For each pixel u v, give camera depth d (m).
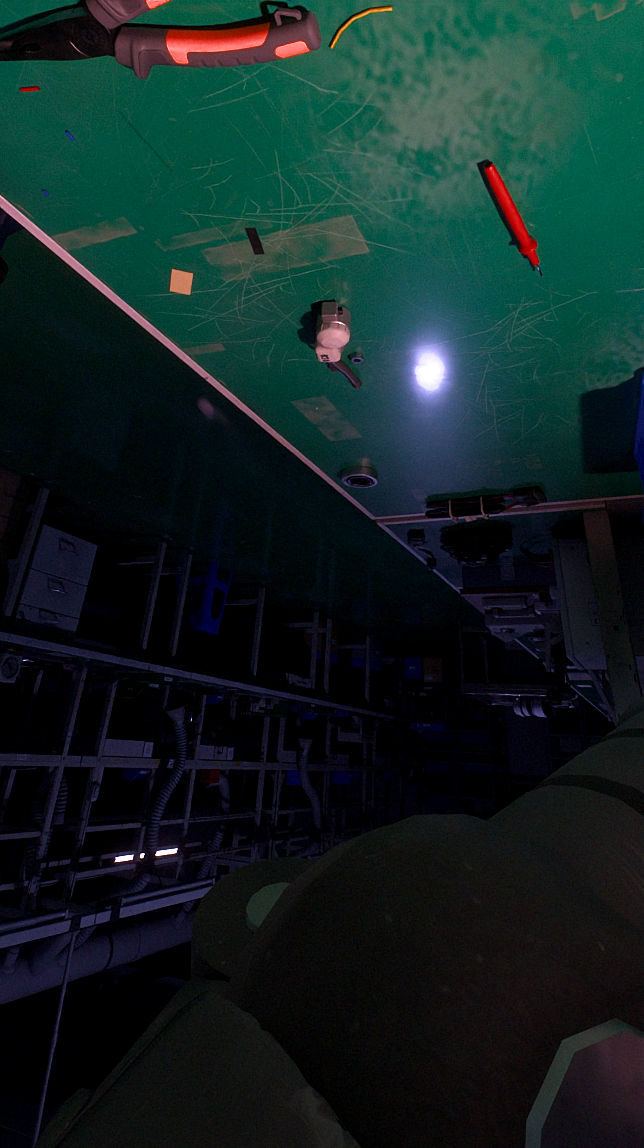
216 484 3.350
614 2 0.351
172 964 6.286
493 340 0.638
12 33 0.373
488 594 1.340
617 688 0.905
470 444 0.849
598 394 0.717
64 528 4.230
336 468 0.948
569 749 9.199
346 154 0.451
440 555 1.317
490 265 0.542
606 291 0.562
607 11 0.355
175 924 4.855
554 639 1.331
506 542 1.132
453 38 0.374
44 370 2.407
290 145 0.447
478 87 0.400
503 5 0.356
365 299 0.593
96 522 4.069
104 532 4.256
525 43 0.374
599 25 0.362
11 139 0.457
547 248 0.520
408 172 0.461
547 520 1.092
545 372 0.684
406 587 5.114
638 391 0.706
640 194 0.466
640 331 0.610
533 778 10.122
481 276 0.555
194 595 5.002
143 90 0.416
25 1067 5.176
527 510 1.059
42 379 2.469
